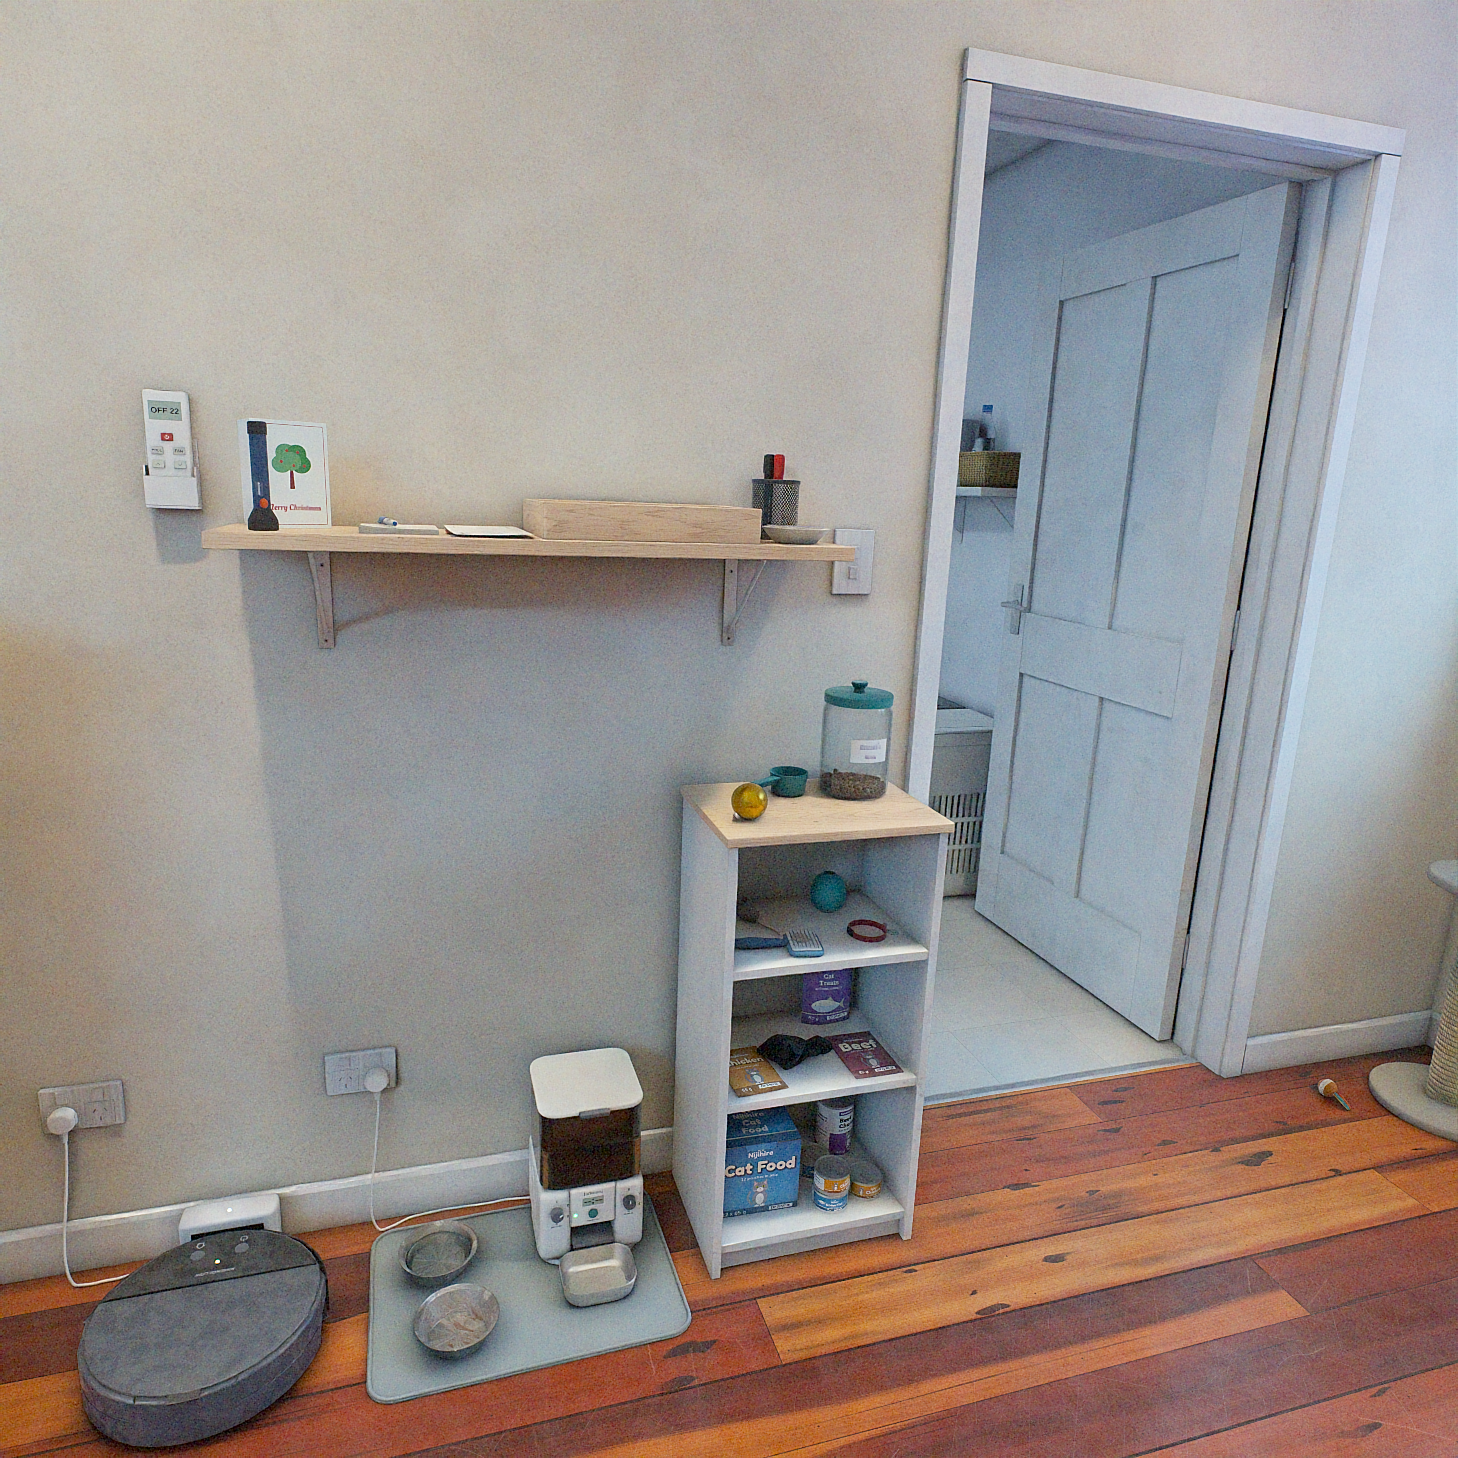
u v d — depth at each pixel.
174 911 1.598
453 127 1.463
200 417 1.452
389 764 1.644
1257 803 2.244
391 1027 1.749
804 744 1.861
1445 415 2.131
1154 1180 2.001
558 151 1.511
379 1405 1.451
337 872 1.660
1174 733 2.417
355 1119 1.768
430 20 1.425
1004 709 3.074
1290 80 1.844
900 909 1.781
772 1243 1.730
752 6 1.545
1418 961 2.502
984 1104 2.230
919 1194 1.933
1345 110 1.892
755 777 1.846
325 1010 1.707
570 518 1.395
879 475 1.783
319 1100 1.740
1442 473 2.165
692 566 1.720
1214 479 2.273
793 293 1.664
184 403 1.423
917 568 1.847
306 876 1.646
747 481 1.714
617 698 1.734
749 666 1.793
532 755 1.712
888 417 1.763
